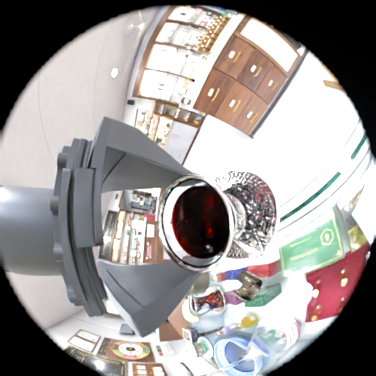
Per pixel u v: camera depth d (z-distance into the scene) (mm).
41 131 457
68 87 486
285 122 763
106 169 59
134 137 52
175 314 545
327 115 266
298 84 409
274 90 648
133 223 1574
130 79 1986
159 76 2058
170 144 3614
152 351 603
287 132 764
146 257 1314
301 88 402
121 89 1927
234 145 1651
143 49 1217
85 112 1153
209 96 861
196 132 3346
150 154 59
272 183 976
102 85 1148
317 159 492
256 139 1208
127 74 1700
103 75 968
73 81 490
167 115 3034
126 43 674
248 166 1339
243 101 859
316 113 376
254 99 812
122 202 6476
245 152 1406
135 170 65
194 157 3377
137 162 57
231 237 51
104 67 824
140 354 465
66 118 793
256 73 552
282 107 748
